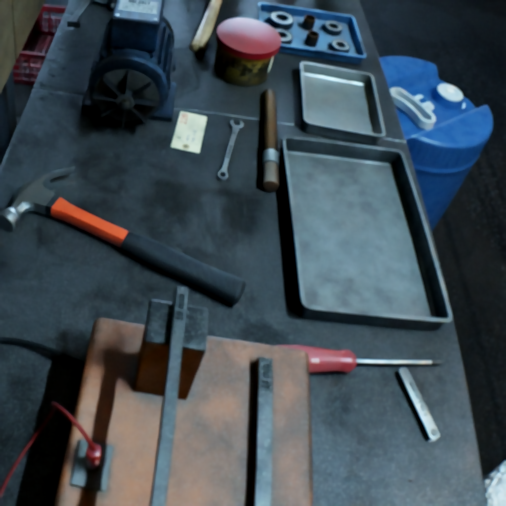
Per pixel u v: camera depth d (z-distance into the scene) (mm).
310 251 761
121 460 476
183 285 725
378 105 954
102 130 935
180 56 1089
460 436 568
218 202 826
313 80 1041
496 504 867
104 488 455
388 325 672
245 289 720
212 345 558
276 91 1017
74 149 902
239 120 958
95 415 506
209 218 805
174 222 799
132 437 492
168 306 478
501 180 2026
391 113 979
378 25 2816
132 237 745
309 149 893
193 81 1033
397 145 918
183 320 458
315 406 606
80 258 754
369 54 1112
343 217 804
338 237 778
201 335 459
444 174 1254
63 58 1079
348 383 624
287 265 747
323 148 887
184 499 451
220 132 935
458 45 2713
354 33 1146
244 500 449
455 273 1723
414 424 583
